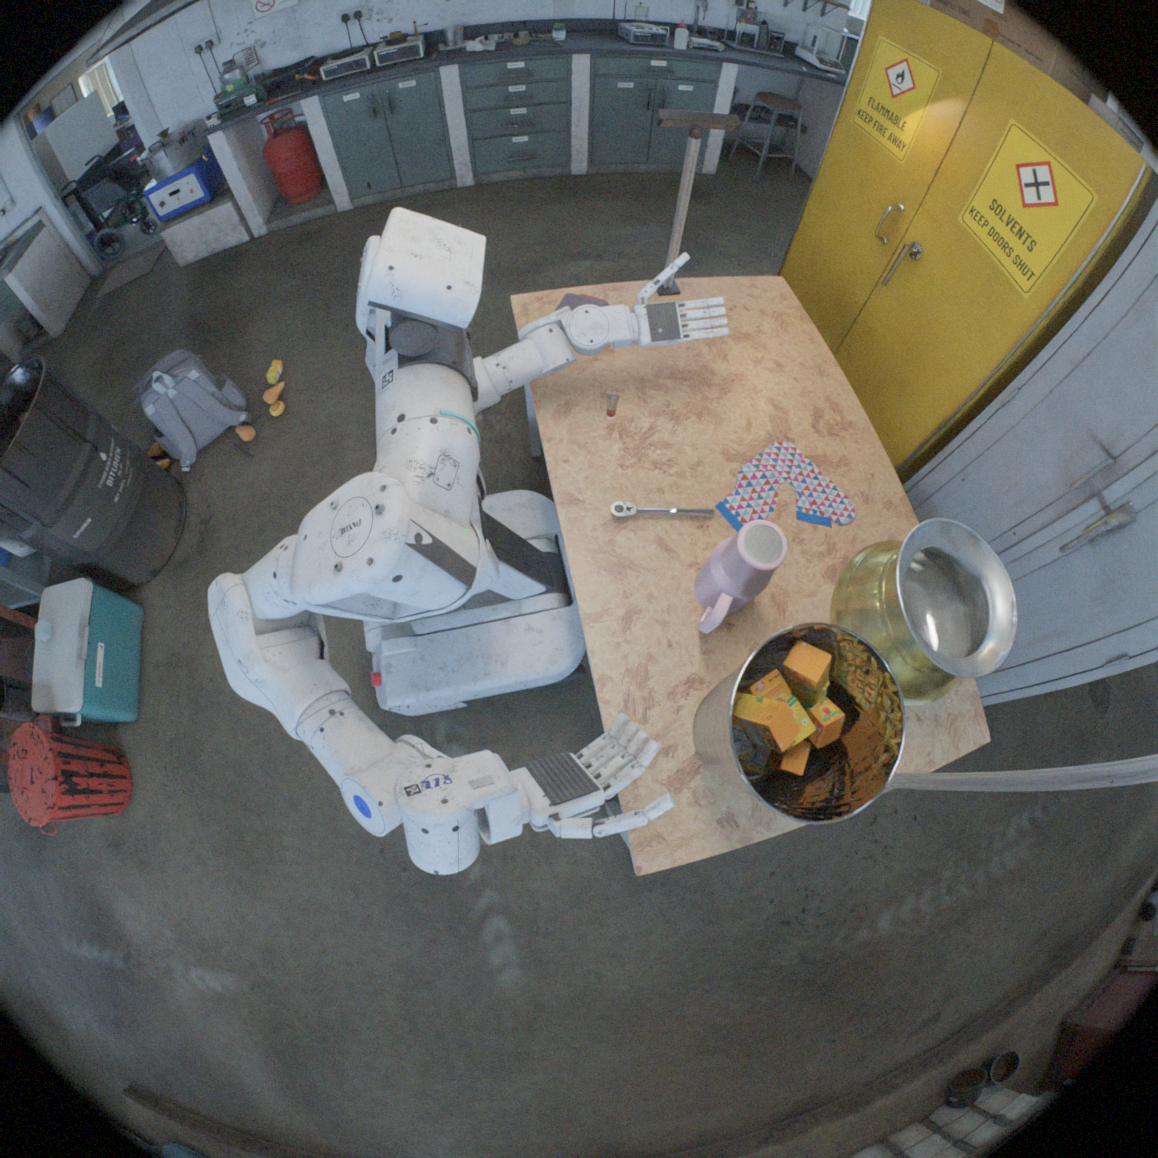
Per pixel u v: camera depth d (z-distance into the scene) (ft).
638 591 2.861
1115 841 3.924
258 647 1.650
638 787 2.481
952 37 1.377
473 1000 3.834
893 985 3.710
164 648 5.036
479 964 3.985
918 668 2.107
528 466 5.892
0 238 5.156
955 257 2.531
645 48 5.902
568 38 6.140
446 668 3.817
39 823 2.922
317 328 6.831
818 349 3.589
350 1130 3.015
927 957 3.792
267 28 4.747
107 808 3.953
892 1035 3.441
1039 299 1.965
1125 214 1.033
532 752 4.762
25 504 3.204
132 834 4.190
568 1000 3.856
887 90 2.314
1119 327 1.435
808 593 2.860
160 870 4.075
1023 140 1.465
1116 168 0.883
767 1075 3.413
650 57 6.065
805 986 3.817
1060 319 1.951
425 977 3.907
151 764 4.526
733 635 2.771
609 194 8.157
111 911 3.759
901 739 1.677
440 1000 3.818
